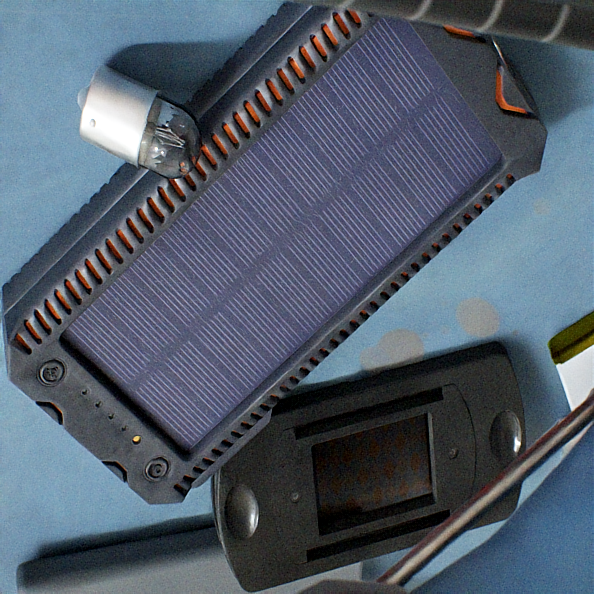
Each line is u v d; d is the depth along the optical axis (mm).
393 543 538
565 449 209
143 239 455
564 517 183
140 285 466
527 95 468
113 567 528
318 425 525
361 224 473
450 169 471
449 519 187
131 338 475
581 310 535
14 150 452
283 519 527
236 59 450
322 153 457
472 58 449
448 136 464
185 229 459
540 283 525
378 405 528
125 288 465
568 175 504
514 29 183
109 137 435
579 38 188
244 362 490
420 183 471
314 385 524
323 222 470
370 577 578
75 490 523
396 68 448
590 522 182
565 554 181
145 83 451
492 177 473
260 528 526
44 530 529
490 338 532
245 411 496
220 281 472
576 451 192
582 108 492
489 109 459
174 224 457
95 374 477
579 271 526
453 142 466
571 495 185
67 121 451
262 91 440
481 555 183
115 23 439
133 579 530
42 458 513
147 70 449
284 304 482
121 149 436
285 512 526
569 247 519
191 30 445
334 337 490
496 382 529
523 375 544
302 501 526
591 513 183
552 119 491
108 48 442
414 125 459
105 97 433
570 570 180
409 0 174
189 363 485
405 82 451
